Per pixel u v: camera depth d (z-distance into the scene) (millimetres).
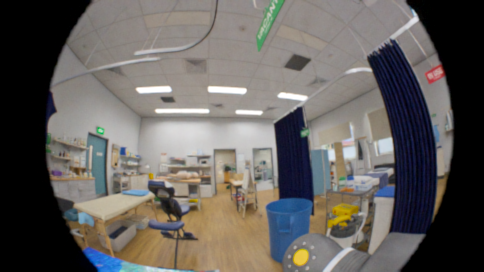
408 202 471
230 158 10000
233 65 3011
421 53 1253
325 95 4626
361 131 4504
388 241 73
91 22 719
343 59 2618
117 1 740
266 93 4485
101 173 2492
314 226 2029
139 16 1228
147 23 1428
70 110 1269
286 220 1273
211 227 2363
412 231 328
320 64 2935
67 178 878
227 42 2294
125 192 1823
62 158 980
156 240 1502
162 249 1303
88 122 1992
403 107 608
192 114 5858
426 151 399
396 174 695
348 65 2805
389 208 721
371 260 63
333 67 2989
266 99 4928
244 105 5367
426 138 407
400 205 537
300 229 1247
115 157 3285
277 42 2338
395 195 652
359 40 1904
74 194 971
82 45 972
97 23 838
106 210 917
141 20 1322
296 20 1778
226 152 10027
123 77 2539
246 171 3377
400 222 513
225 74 3335
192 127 6029
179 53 2368
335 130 5901
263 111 6092
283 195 2584
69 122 1263
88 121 1990
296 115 2254
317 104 5477
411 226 384
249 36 2182
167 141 5564
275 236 1319
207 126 6231
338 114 5766
